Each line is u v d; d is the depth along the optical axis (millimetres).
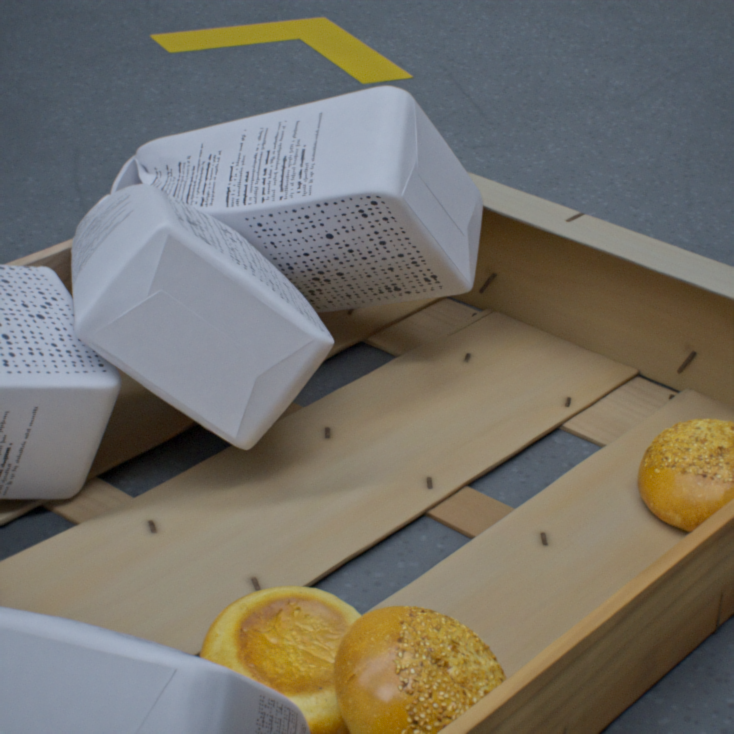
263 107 1298
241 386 793
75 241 883
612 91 1373
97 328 773
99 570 765
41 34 1416
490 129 1285
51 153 1196
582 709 671
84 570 765
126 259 767
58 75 1333
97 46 1397
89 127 1242
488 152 1244
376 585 778
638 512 831
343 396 913
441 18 1514
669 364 943
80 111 1269
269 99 1313
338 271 903
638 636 690
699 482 808
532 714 636
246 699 497
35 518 808
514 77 1389
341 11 1515
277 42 1432
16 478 785
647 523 823
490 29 1495
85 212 1113
